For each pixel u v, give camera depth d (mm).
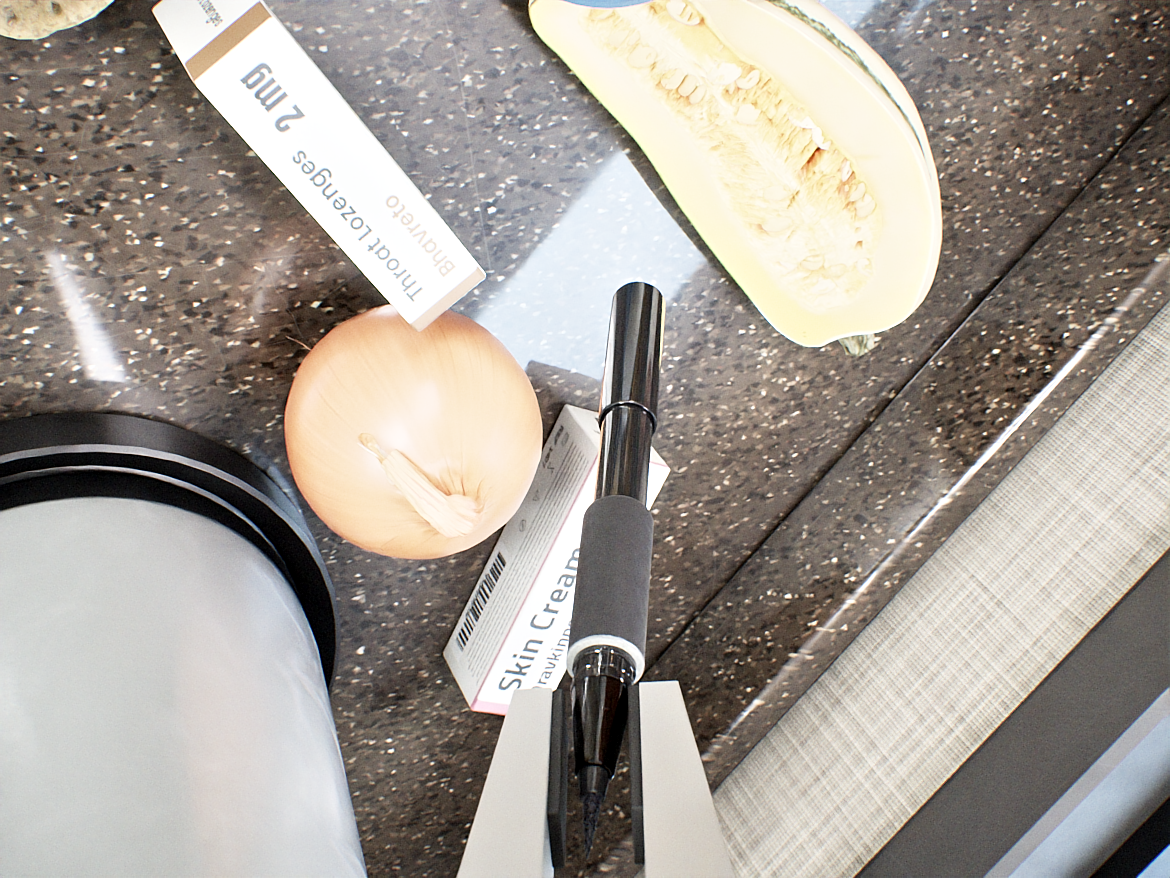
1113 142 609
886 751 577
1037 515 580
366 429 463
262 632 467
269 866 385
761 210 518
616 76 483
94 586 443
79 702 408
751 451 615
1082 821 516
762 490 628
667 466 558
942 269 607
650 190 539
